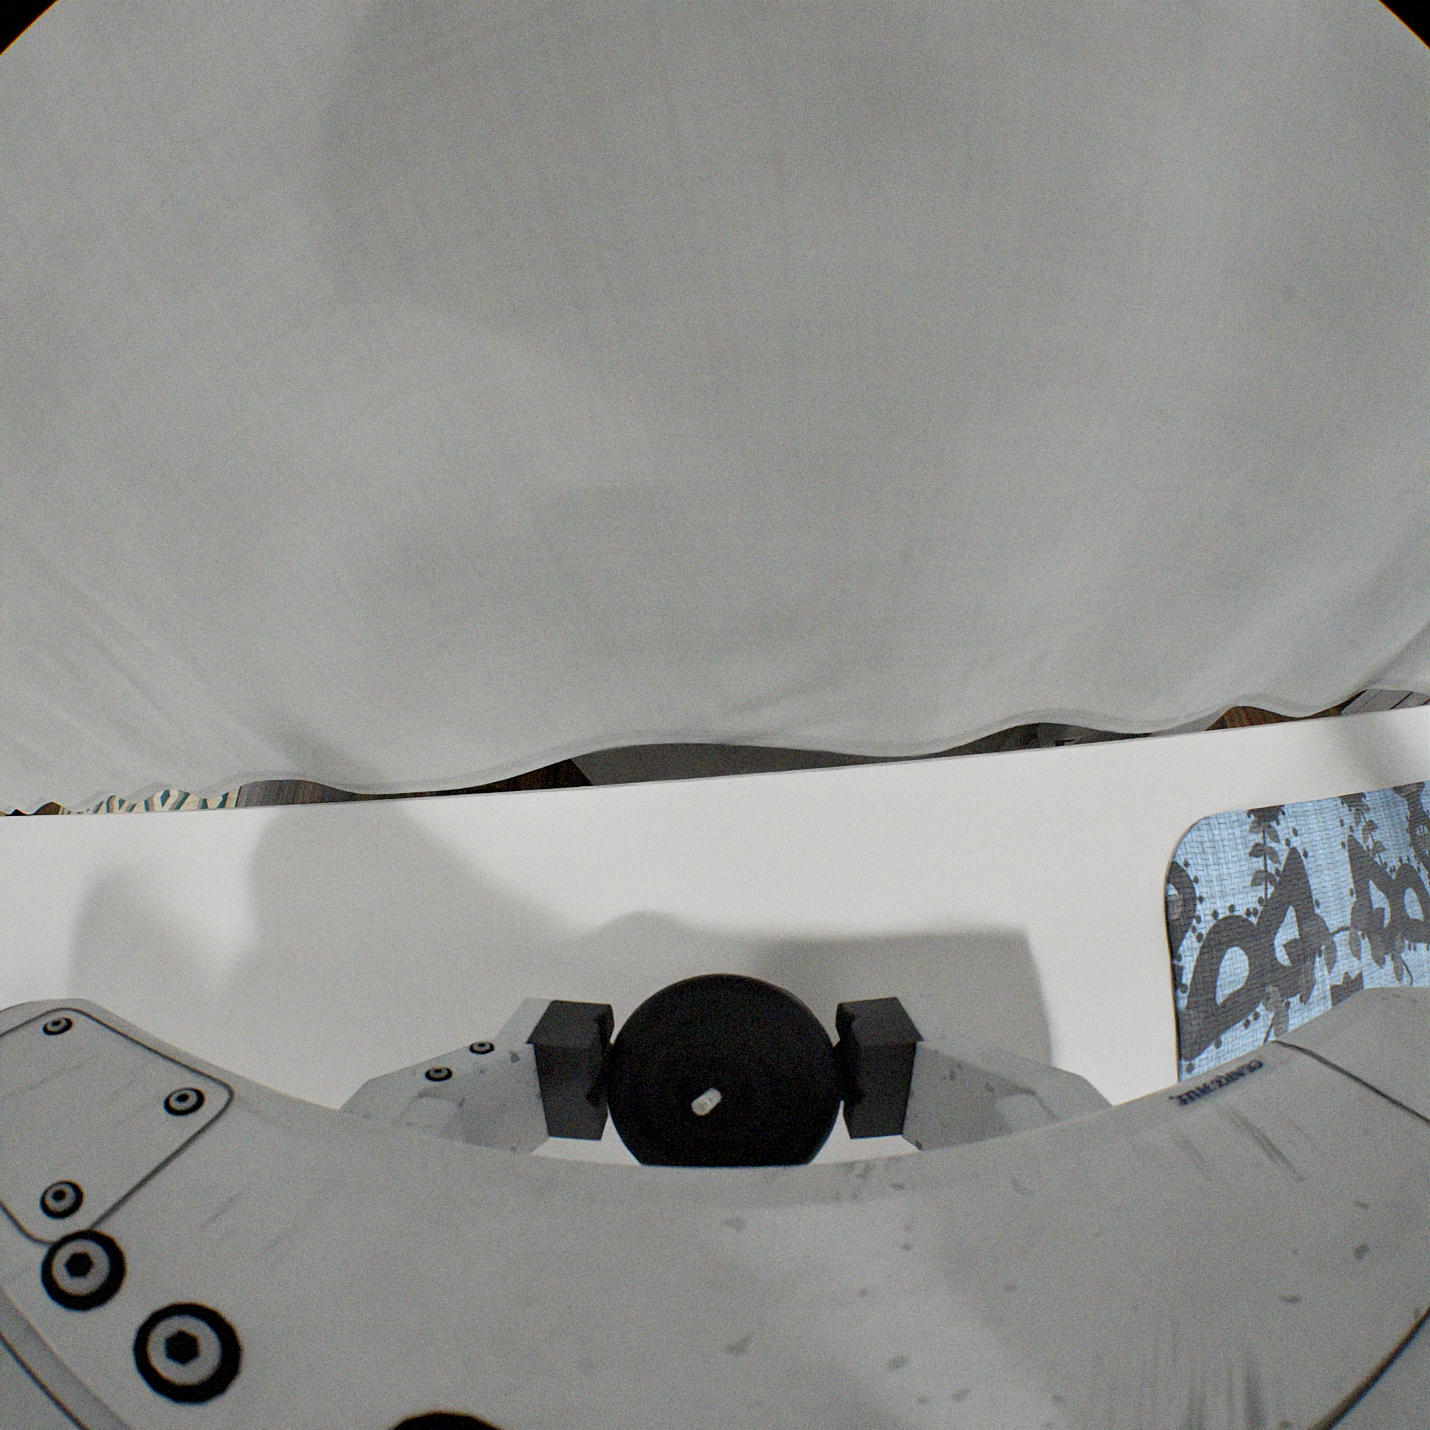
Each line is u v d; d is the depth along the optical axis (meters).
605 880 0.136
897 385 0.053
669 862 0.136
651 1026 0.074
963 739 0.135
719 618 0.099
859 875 0.128
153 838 0.165
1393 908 0.086
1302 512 0.056
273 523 0.064
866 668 0.106
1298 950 0.093
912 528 0.072
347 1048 0.121
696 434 0.064
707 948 0.125
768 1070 0.068
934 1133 0.063
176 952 0.140
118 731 0.118
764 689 0.120
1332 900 0.096
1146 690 0.113
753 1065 0.069
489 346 0.052
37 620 0.069
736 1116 0.066
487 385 0.057
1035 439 0.055
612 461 0.069
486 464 0.069
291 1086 0.116
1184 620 0.089
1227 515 0.065
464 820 0.148
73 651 0.084
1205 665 0.099
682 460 0.068
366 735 0.121
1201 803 0.120
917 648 0.098
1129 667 0.108
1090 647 0.106
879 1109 0.068
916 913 0.122
